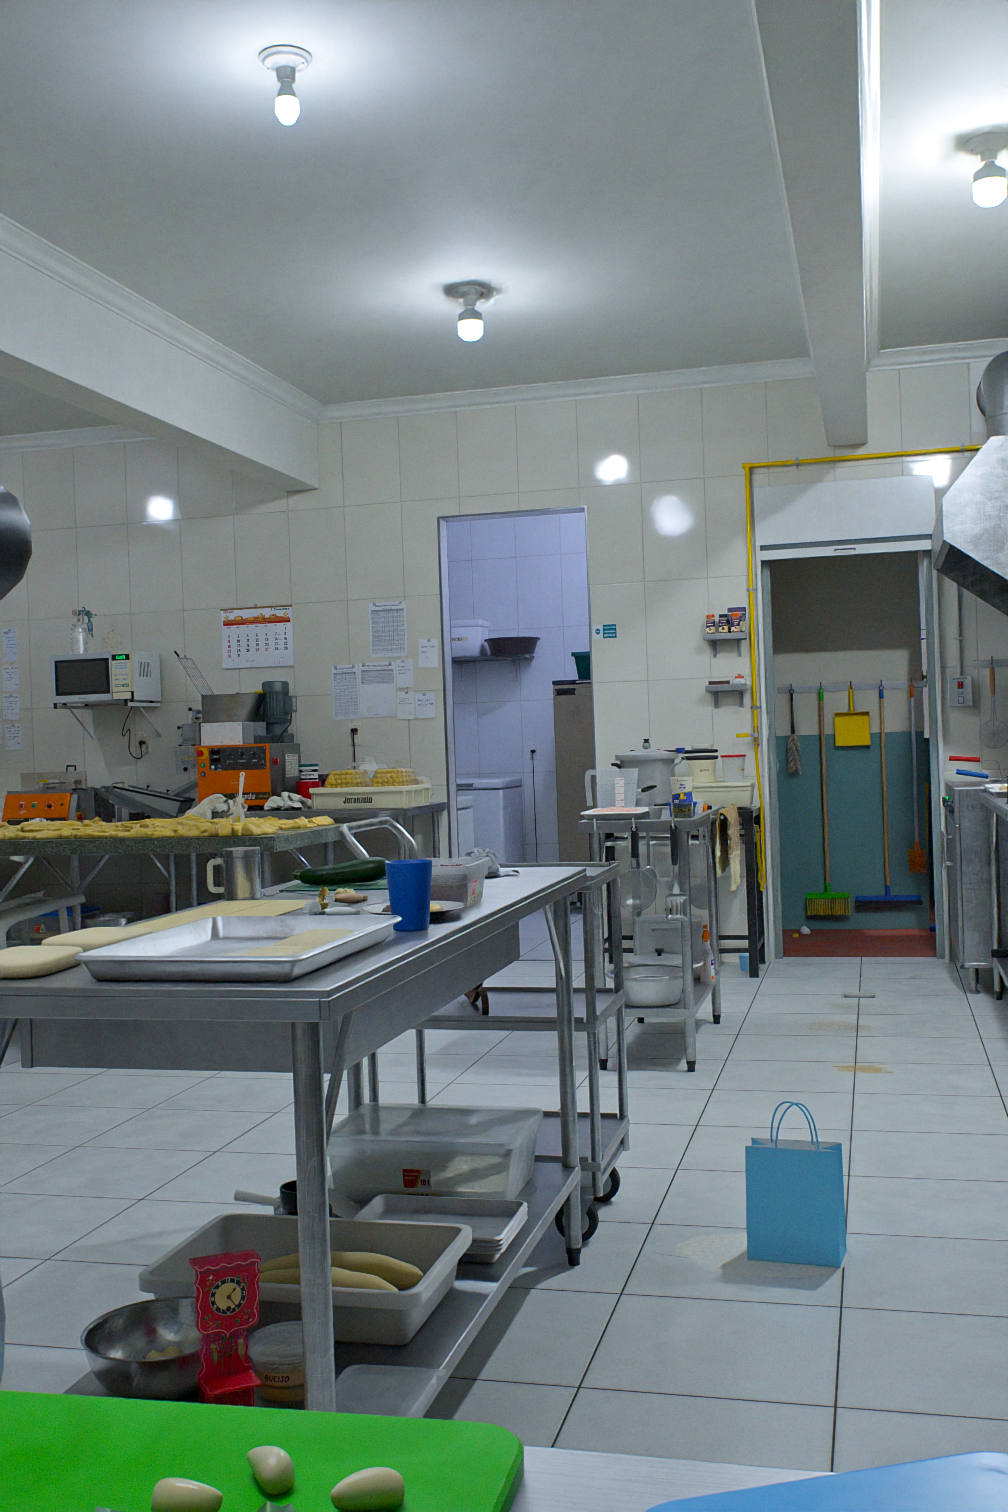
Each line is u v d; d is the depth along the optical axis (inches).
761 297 247.59
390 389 302.13
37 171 183.78
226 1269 80.06
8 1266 132.48
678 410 297.26
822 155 143.59
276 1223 104.71
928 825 390.47
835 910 336.26
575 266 227.97
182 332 251.91
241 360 273.62
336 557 316.07
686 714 297.84
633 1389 102.93
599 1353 109.17
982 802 239.61
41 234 205.87
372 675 314.42
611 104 170.28
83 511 330.96
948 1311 114.71
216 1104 190.86
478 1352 110.12
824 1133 166.83
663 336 269.51
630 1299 119.47
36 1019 83.90
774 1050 211.50
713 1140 165.57
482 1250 103.82
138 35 150.02
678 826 197.90
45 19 146.11
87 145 176.52
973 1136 163.46
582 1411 99.83
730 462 294.83
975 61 162.57
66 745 332.97
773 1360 106.87
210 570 323.45
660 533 298.57
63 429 328.18
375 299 241.14
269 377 286.37
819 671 339.21
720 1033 224.93
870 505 287.05
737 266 230.76
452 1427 22.84
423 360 280.33
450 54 156.55
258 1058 80.51
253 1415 23.50
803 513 290.26
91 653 314.83
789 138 139.21
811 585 339.35
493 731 414.57
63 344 217.18
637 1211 141.65
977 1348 107.69
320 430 316.51
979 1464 16.98
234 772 302.32
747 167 190.64
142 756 326.83
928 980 265.65
